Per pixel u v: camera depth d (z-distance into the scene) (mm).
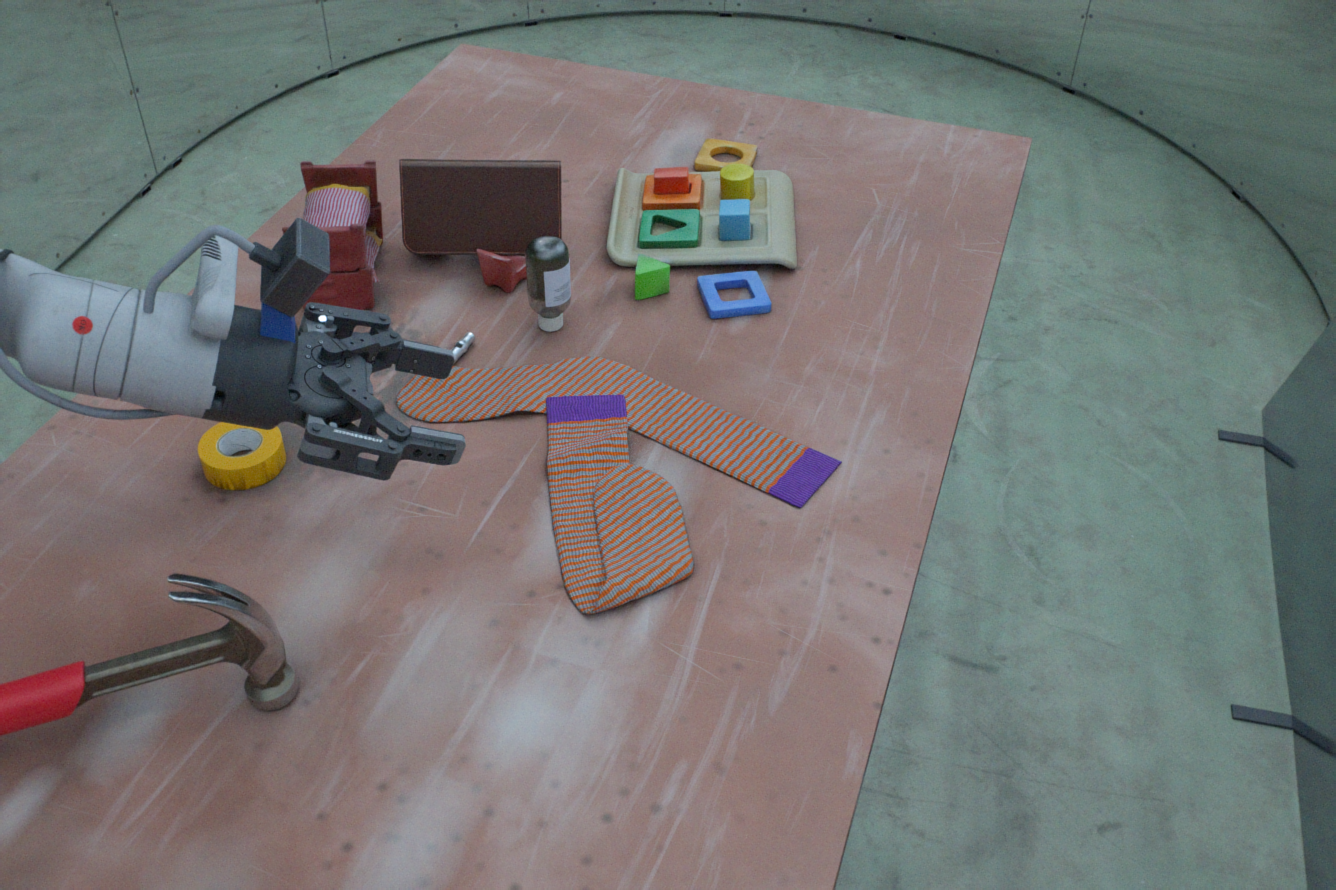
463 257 1291
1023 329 2662
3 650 907
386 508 1020
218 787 826
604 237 1323
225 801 818
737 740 859
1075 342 2630
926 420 1111
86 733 855
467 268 1276
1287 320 2700
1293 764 1867
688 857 793
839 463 1064
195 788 825
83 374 768
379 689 886
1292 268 2849
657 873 785
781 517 1019
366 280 1196
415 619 934
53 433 1081
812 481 1046
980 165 1447
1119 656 2014
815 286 1262
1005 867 1736
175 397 789
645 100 1554
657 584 950
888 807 1803
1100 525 2232
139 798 819
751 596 956
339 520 1009
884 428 1102
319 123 3285
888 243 1322
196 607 939
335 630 925
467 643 918
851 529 1010
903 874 1726
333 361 850
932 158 1457
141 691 882
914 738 1892
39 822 805
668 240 1281
